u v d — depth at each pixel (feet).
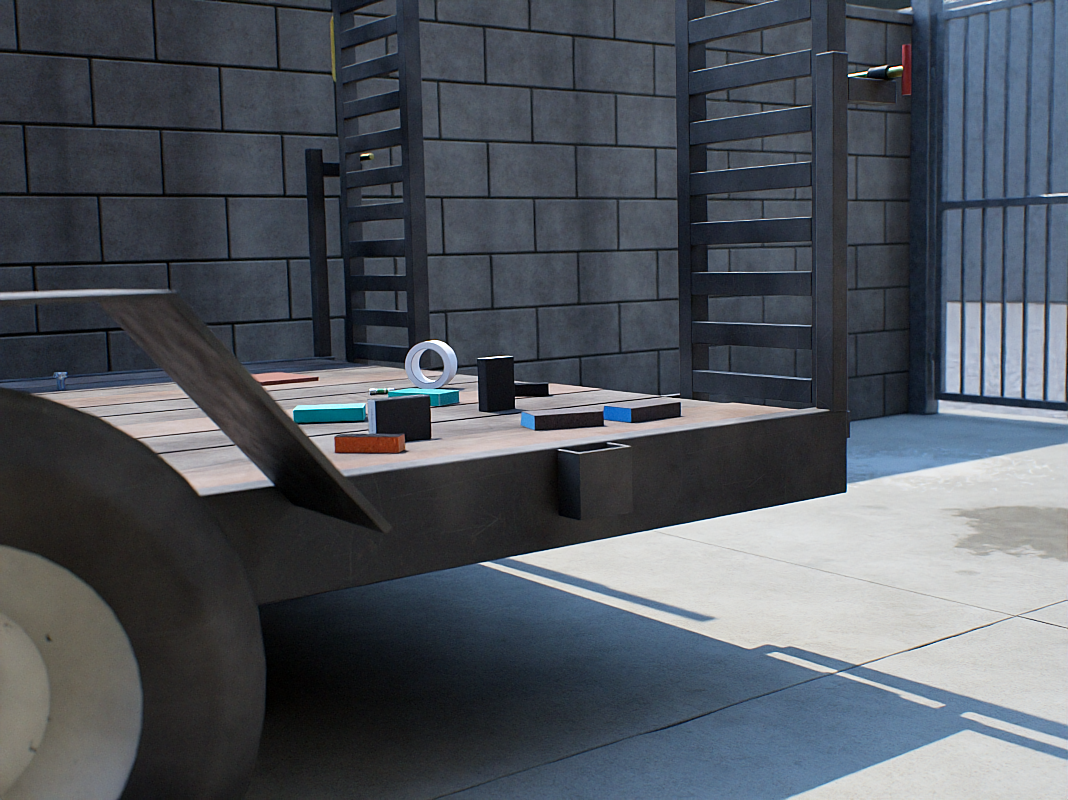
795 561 10.700
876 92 7.413
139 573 4.331
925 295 19.604
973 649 8.244
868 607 9.271
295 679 8.003
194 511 4.453
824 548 11.138
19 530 4.110
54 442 4.137
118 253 12.631
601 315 16.288
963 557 10.685
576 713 7.278
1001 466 15.026
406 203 11.488
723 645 8.465
